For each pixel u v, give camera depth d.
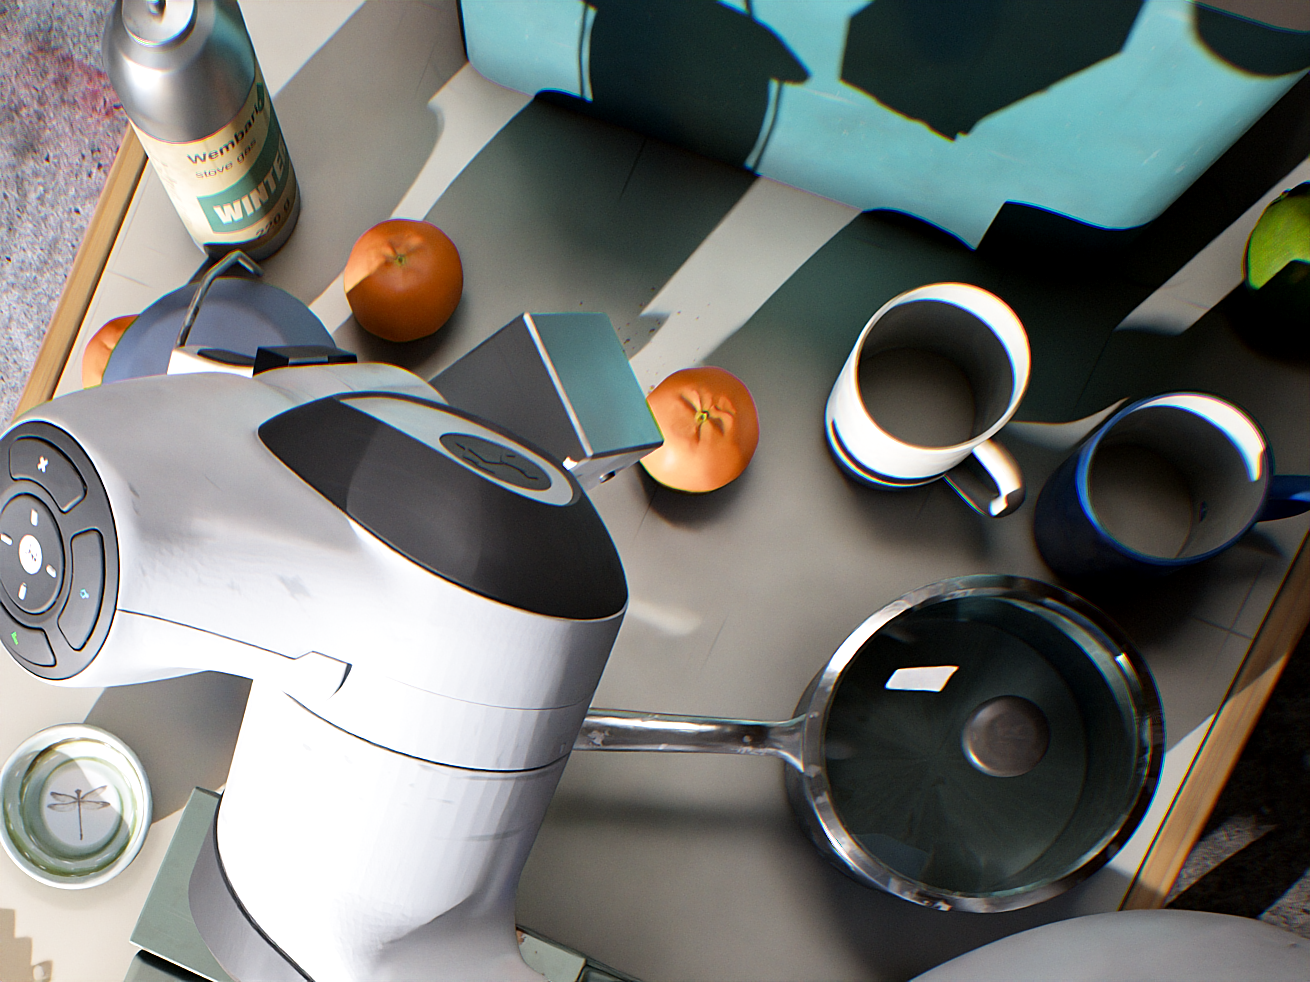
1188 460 0.721
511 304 0.797
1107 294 0.744
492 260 0.798
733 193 0.774
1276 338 0.731
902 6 0.592
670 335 0.782
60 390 0.844
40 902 0.857
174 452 0.375
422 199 0.803
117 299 0.836
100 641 0.380
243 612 0.372
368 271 0.759
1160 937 0.246
